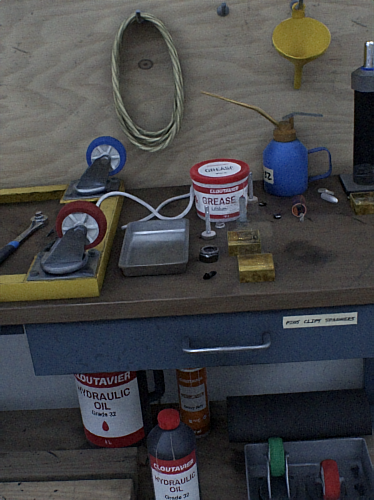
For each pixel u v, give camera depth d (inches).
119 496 50.01
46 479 52.61
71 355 42.54
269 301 39.99
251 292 39.94
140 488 55.35
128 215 51.21
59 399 66.16
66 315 40.65
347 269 41.41
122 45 50.91
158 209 51.19
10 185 55.86
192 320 41.29
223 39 50.59
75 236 40.35
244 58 51.16
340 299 39.86
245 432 58.37
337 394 59.67
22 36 50.73
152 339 41.92
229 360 42.48
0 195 53.97
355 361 63.65
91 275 40.52
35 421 63.74
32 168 55.20
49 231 49.80
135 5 49.66
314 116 50.63
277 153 50.88
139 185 55.67
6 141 54.26
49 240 48.44
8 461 54.12
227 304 40.13
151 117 53.24
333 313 40.91
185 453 47.87
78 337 41.96
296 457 55.88
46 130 53.83
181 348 42.17
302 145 51.48
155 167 54.99
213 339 41.84
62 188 53.92
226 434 60.22
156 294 40.60
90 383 55.93
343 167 54.69
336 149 54.06
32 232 49.83
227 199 47.87
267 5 49.49
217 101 52.61
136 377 56.82
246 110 52.86
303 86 51.98
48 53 51.25
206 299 40.01
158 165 54.91
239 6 49.56
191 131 53.66
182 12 49.81
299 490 53.67
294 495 52.46
